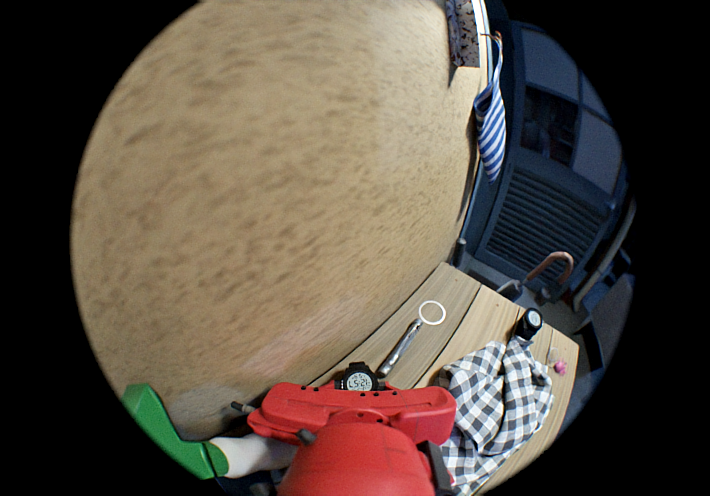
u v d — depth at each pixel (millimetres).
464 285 375
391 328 316
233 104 57
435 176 224
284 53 56
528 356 199
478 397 168
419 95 133
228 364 116
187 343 82
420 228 260
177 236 63
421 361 258
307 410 117
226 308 99
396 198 180
